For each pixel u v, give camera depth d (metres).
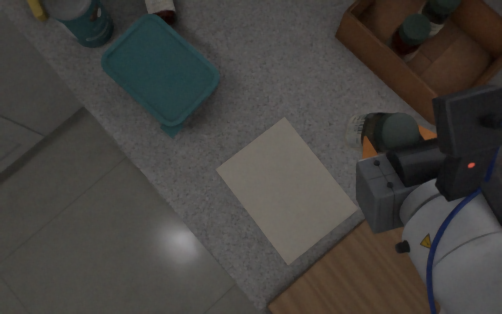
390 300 0.728
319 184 0.775
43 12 0.804
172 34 0.740
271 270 0.753
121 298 1.625
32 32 0.820
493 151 0.336
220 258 0.756
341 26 0.773
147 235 1.660
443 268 0.358
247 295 0.747
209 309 1.619
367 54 0.774
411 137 0.481
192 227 0.764
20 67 1.239
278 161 0.781
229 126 0.792
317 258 0.756
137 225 1.666
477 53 0.804
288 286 0.735
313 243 0.759
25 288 1.631
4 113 1.347
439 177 0.380
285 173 0.778
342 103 0.799
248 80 0.806
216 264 1.644
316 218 0.766
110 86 0.804
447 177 0.365
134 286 1.632
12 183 1.691
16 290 1.630
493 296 0.323
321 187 0.774
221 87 0.804
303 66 0.810
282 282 0.750
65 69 0.809
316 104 0.799
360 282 0.733
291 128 0.791
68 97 1.522
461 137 0.324
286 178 0.777
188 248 1.653
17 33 1.134
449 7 0.702
